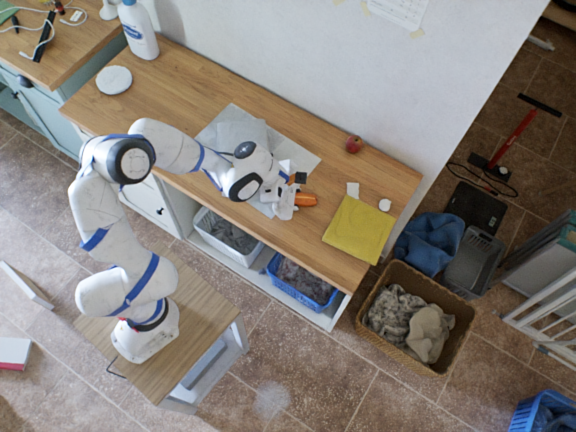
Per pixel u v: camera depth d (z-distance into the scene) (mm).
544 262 1970
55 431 1994
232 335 2057
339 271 1445
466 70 1191
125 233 1073
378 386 2120
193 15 1669
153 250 1557
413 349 2028
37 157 2608
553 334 2247
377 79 1400
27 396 2053
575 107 2887
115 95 1725
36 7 1882
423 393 2111
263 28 1512
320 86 1579
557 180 2642
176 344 1423
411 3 1129
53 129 2273
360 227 1505
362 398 2096
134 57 1811
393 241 2147
